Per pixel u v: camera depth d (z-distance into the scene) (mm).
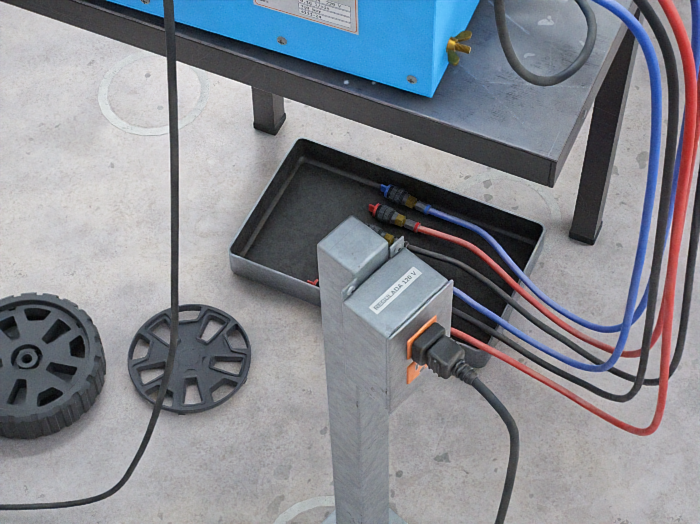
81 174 1995
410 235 1927
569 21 1149
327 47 1101
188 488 1747
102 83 2078
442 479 1747
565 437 1773
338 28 1079
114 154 2012
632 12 1182
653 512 1719
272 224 1941
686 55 1041
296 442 1776
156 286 1898
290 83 1140
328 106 1142
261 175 1989
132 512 1732
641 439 1769
